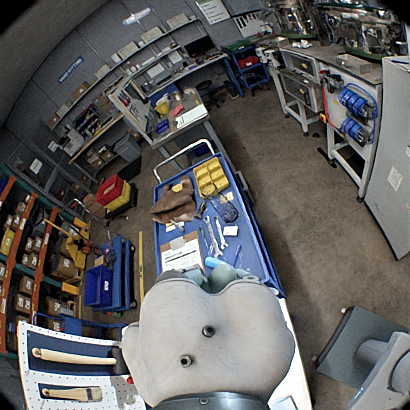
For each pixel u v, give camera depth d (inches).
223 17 86.96
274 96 107.23
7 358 44.03
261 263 28.26
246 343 3.17
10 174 75.50
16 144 111.55
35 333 10.69
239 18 87.74
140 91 66.87
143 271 83.42
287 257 59.23
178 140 79.78
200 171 46.57
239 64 99.23
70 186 162.37
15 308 56.08
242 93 120.32
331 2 21.44
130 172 134.76
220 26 93.30
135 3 66.13
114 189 97.30
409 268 35.21
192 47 101.76
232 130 105.77
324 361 29.87
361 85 26.19
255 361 2.84
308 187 67.53
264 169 81.35
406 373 6.73
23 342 8.82
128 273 79.23
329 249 53.53
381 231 45.77
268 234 66.38
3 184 70.79
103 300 63.53
